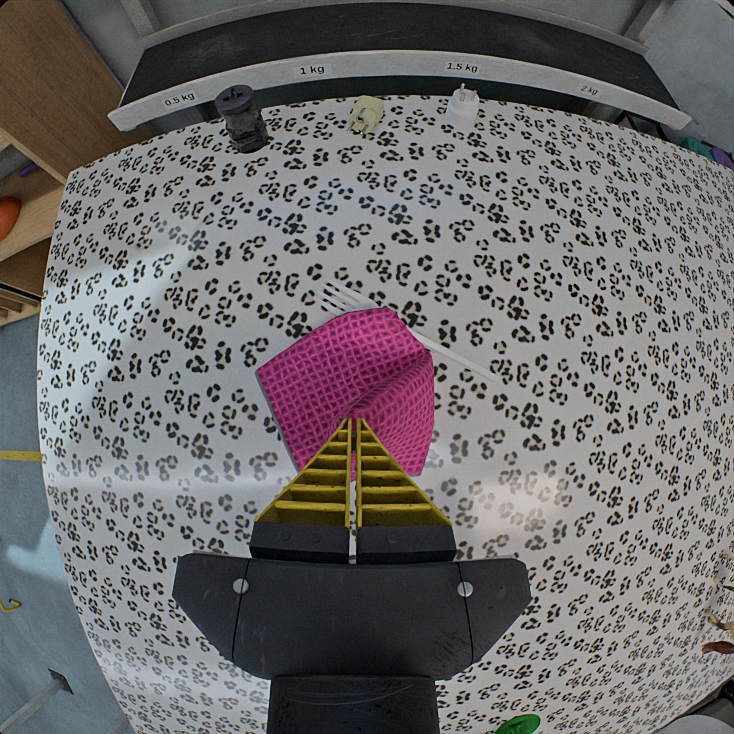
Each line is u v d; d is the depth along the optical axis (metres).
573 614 0.334
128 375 0.358
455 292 0.369
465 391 0.360
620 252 0.378
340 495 0.148
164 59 0.438
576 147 0.393
